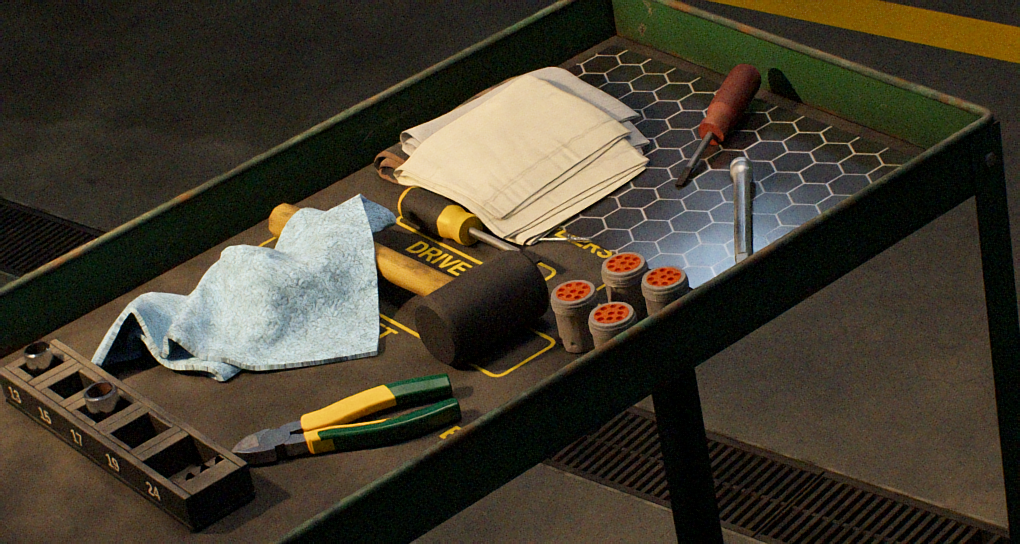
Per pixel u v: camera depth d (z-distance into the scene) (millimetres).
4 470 1987
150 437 1973
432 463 1820
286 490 1899
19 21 4863
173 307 2114
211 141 4311
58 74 4636
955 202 2080
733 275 1943
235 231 2236
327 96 4377
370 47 4508
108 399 1966
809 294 2006
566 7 2388
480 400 1955
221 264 2092
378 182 2270
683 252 2078
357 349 2036
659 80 2333
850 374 3425
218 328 2078
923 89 2127
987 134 2074
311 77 4449
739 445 3335
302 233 2129
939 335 3465
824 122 2222
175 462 1928
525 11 4521
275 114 4354
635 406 3449
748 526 3191
